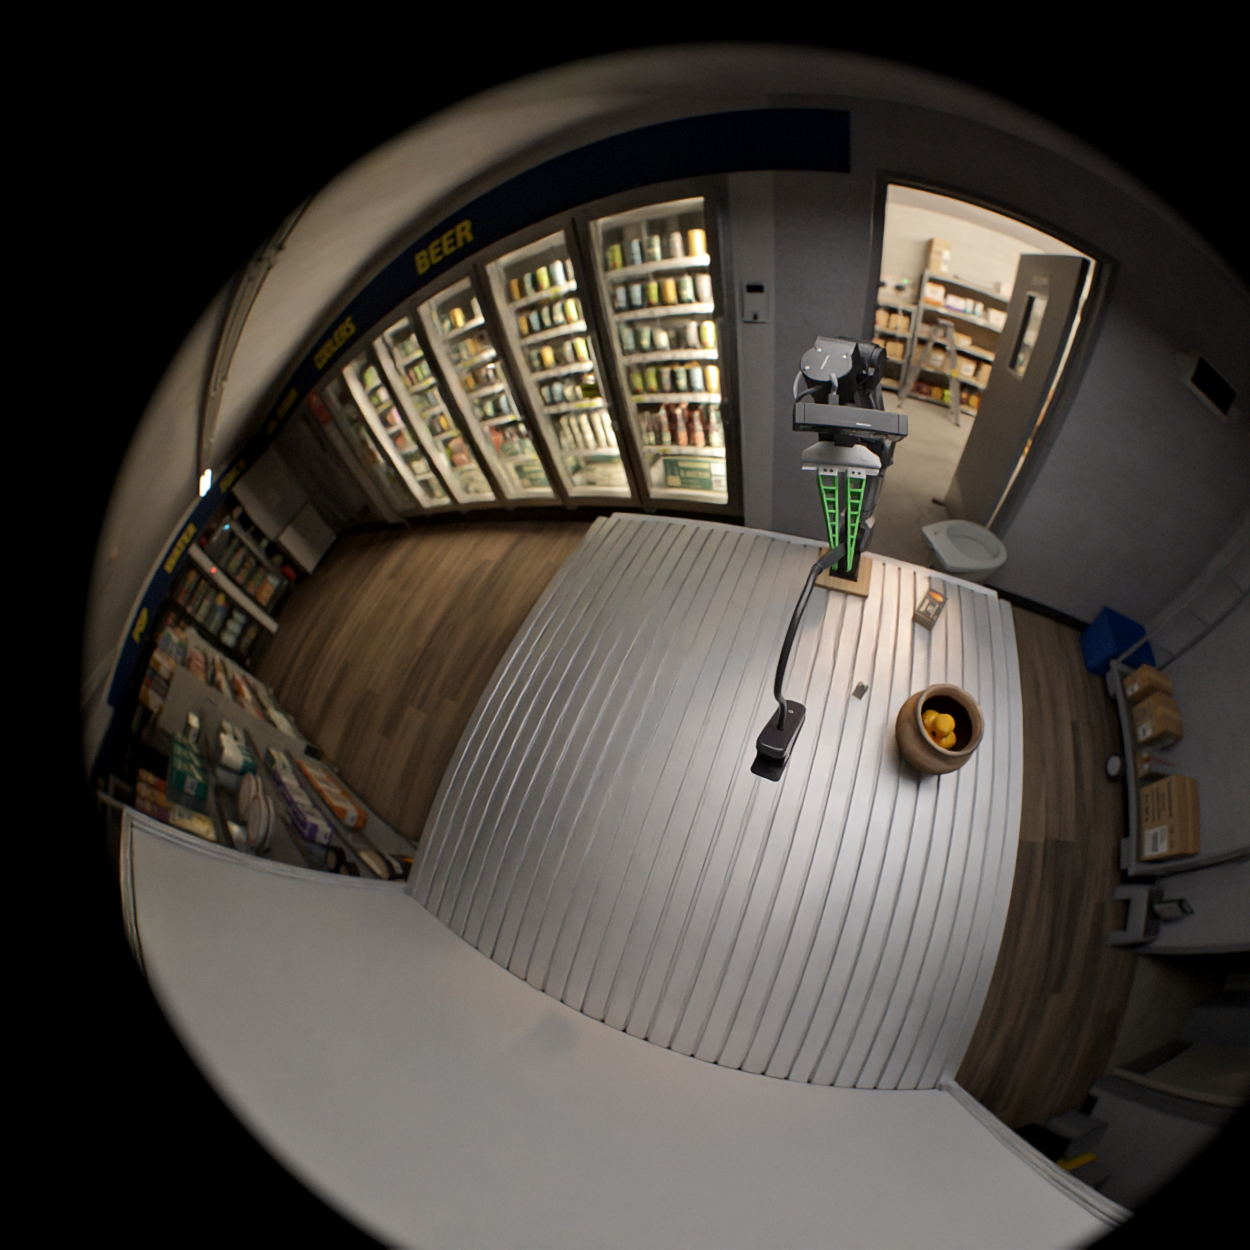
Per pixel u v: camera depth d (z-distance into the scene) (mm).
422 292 691
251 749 782
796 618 312
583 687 857
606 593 985
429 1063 196
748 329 1061
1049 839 1330
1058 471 1114
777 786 738
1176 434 558
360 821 1275
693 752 785
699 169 373
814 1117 338
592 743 793
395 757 1657
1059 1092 640
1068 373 737
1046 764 1496
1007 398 1252
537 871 672
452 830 702
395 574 2445
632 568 1022
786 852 690
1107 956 978
